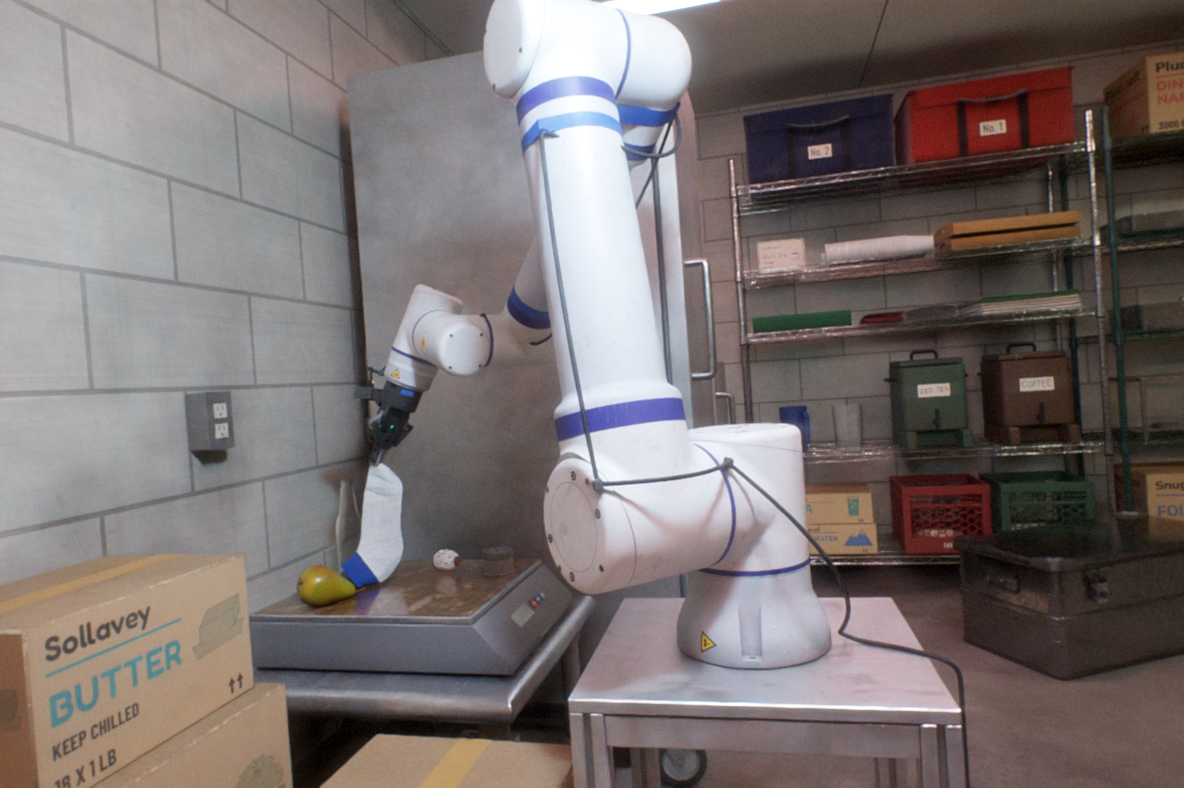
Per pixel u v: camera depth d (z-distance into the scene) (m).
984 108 2.927
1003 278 3.349
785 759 1.852
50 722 0.753
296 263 1.794
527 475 1.772
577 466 0.834
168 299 1.402
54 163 1.192
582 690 0.867
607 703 0.836
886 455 3.493
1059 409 2.955
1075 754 1.783
